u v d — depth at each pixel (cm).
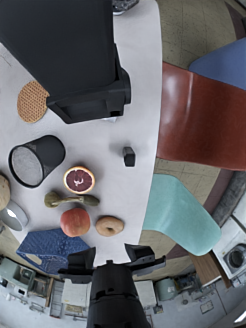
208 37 60.4
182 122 52.8
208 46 65.7
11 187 28.1
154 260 14.1
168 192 67.1
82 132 24.3
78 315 140.1
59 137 24.2
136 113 23.5
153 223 76.3
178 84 46.0
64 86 6.4
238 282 50.8
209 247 40.0
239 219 103.4
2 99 18.8
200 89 41.7
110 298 6.4
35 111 20.7
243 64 27.1
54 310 132.6
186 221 57.8
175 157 54.5
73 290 189.3
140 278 244.3
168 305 195.2
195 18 50.3
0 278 133.7
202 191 128.3
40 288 189.8
